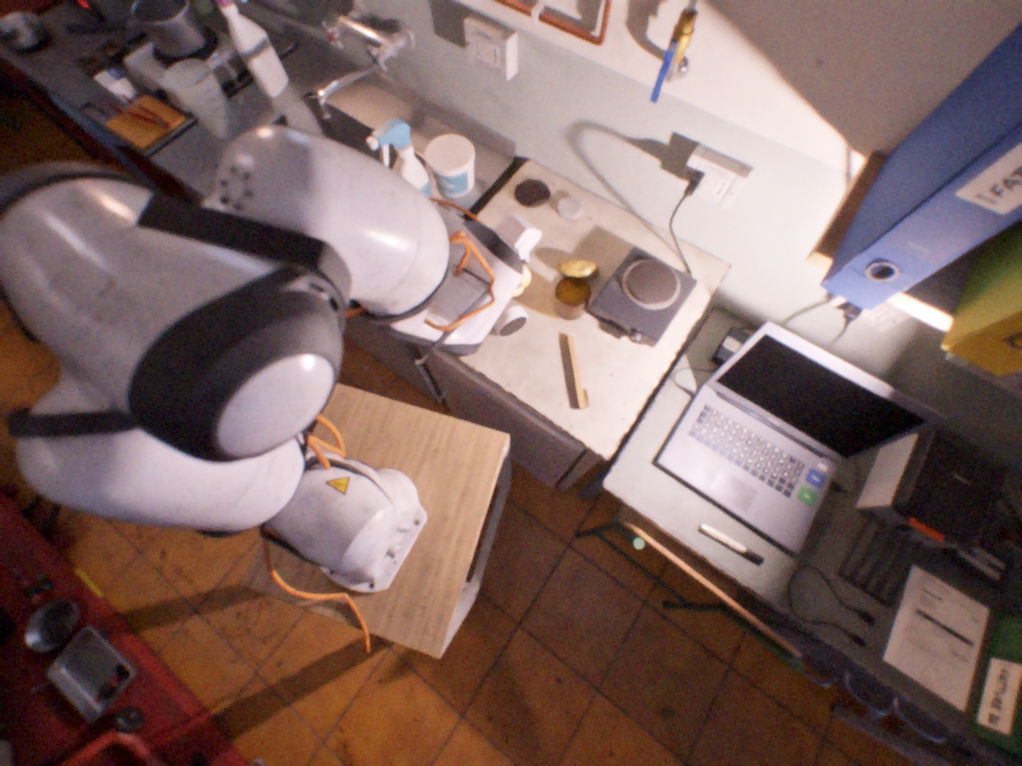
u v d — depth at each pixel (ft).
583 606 5.106
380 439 2.894
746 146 2.573
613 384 2.984
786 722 4.678
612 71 2.707
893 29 1.843
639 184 3.260
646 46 2.475
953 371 2.918
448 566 2.604
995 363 1.718
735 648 4.929
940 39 1.787
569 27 2.591
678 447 3.241
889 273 1.912
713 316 3.712
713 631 4.992
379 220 0.944
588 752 4.612
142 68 4.025
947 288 1.904
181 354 0.621
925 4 1.738
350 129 4.243
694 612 5.065
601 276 3.303
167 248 0.698
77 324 0.650
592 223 3.486
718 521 3.112
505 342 3.115
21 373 6.329
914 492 2.740
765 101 2.331
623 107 2.851
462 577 2.581
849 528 3.081
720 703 4.747
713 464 3.191
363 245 0.931
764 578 2.974
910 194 1.572
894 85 1.977
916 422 2.613
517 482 5.637
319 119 4.362
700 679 4.828
